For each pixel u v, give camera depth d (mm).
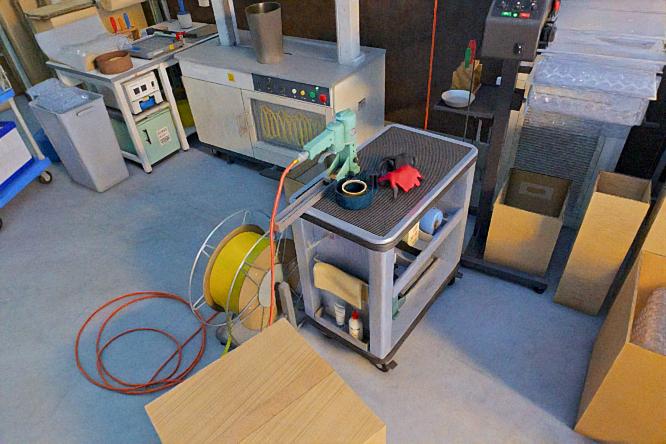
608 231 1774
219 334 2061
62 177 3331
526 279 2155
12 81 4666
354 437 1184
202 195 3021
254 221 2759
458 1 2521
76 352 2053
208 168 3295
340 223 1452
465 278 2275
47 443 1730
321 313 1939
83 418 1804
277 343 1436
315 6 3047
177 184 3150
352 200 1474
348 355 1962
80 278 2455
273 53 2596
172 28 3622
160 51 3042
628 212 1688
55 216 2938
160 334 2117
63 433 1758
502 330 2012
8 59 4290
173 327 2146
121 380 1933
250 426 1224
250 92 2723
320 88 2407
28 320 2237
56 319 2231
